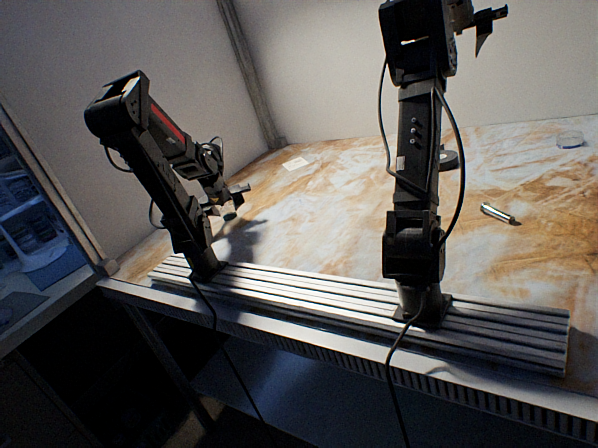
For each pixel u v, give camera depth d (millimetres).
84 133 1080
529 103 1114
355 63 1318
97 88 1102
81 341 1720
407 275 544
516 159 964
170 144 813
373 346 600
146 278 1004
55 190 1000
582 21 959
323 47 1346
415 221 542
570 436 454
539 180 853
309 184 1218
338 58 1340
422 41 555
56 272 1266
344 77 1366
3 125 899
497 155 1012
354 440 1039
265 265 887
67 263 1305
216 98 1446
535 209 769
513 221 751
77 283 1155
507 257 676
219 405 1562
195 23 1356
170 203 730
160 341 1257
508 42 1061
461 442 956
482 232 756
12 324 1048
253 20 1431
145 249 1164
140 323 1197
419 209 531
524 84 1095
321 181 1210
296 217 1049
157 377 1649
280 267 862
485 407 507
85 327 1733
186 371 1660
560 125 1052
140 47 1199
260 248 962
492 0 1029
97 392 1777
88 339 1745
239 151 1552
